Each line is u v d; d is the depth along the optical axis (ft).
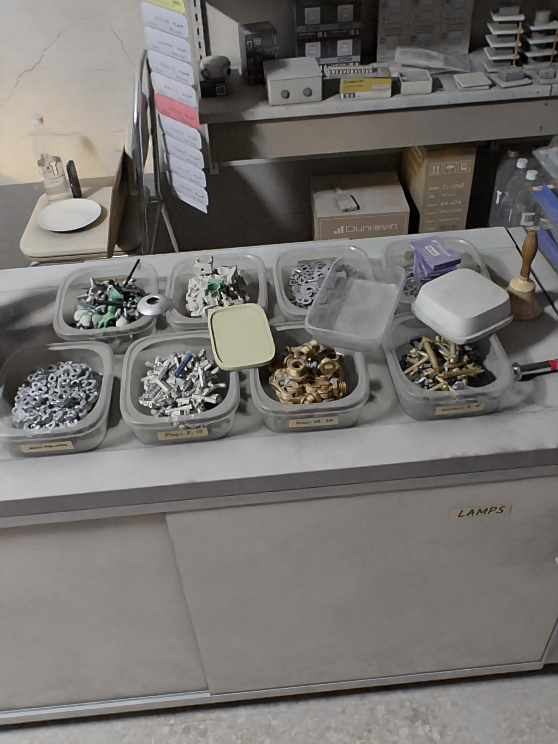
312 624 4.436
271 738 5.069
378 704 5.207
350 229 7.691
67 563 3.868
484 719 5.093
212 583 4.044
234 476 3.436
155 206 8.511
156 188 8.102
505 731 5.026
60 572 3.918
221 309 4.057
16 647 4.403
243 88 6.975
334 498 3.622
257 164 8.263
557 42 6.982
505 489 3.687
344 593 4.227
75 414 3.584
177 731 5.136
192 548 3.807
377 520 3.775
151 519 3.674
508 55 6.853
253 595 4.161
